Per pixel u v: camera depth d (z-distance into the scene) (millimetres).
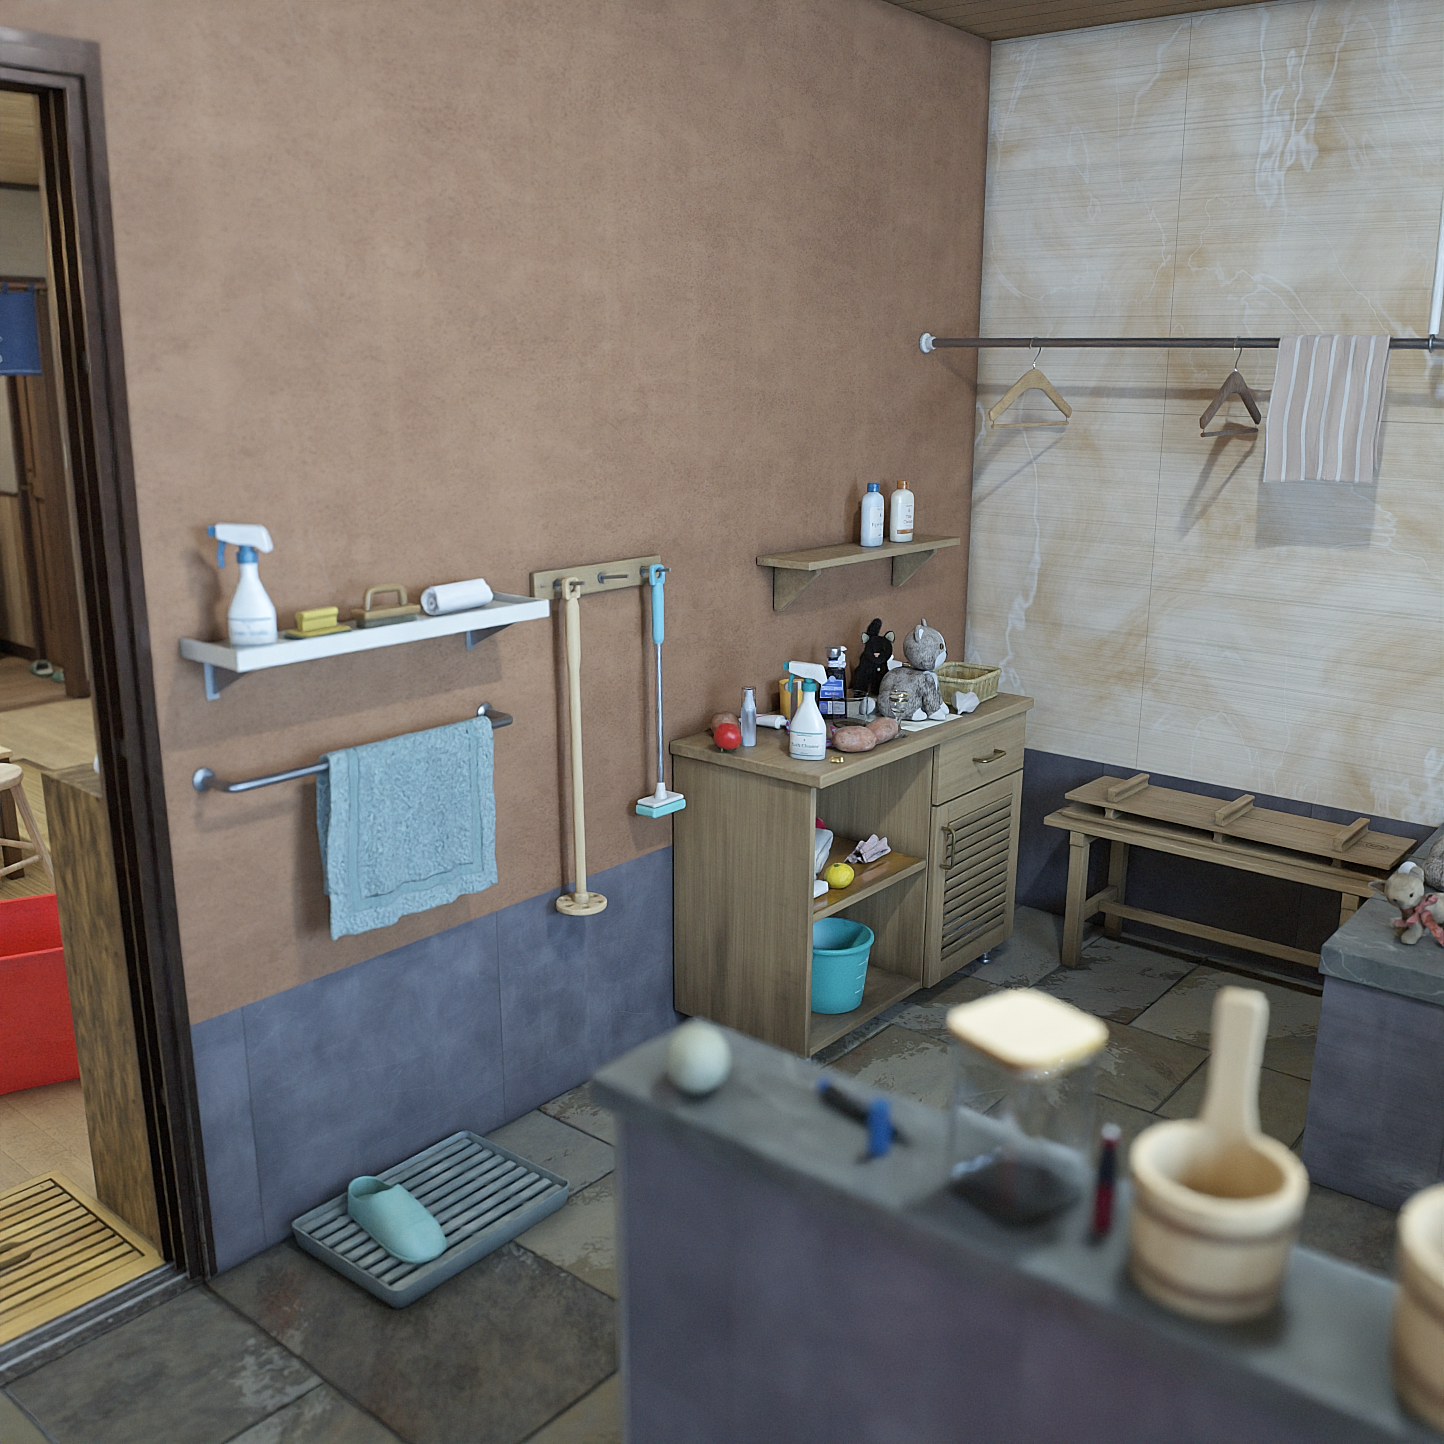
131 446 2117
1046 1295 1046
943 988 3699
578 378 2823
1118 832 3658
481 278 2589
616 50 2751
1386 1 3164
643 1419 1435
